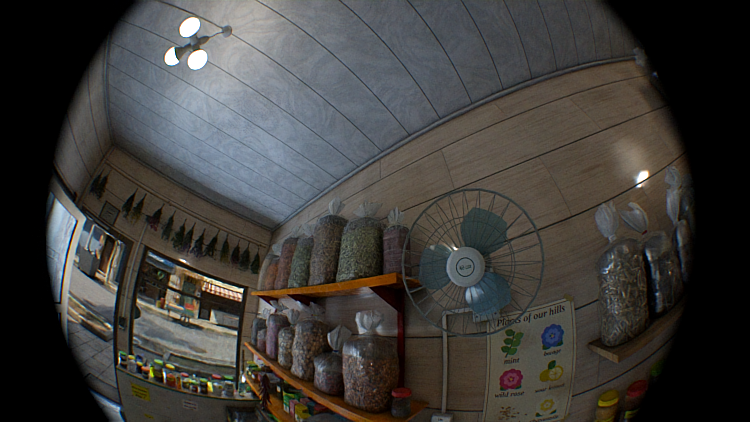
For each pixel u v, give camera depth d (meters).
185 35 0.194
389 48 0.687
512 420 0.267
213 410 0.705
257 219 2.262
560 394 0.205
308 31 0.575
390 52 0.708
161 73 0.408
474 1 0.350
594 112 0.343
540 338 0.370
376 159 1.387
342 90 0.920
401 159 1.210
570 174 0.454
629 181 0.210
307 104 0.988
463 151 0.889
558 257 0.430
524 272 0.509
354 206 1.352
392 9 0.484
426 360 0.610
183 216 1.502
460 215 0.780
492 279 0.355
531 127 0.632
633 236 0.185
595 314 0.249
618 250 0.175
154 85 0.445
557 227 0.462
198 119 0.892
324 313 1.117
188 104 0.748
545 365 0.309
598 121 0.330
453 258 0.415
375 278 0.644
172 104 0.678
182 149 1.089
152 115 0.648
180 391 0.561
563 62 0.414
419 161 1.087
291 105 0.980
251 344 1.286
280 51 0.650
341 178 1.610
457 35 0.561
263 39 0.557
